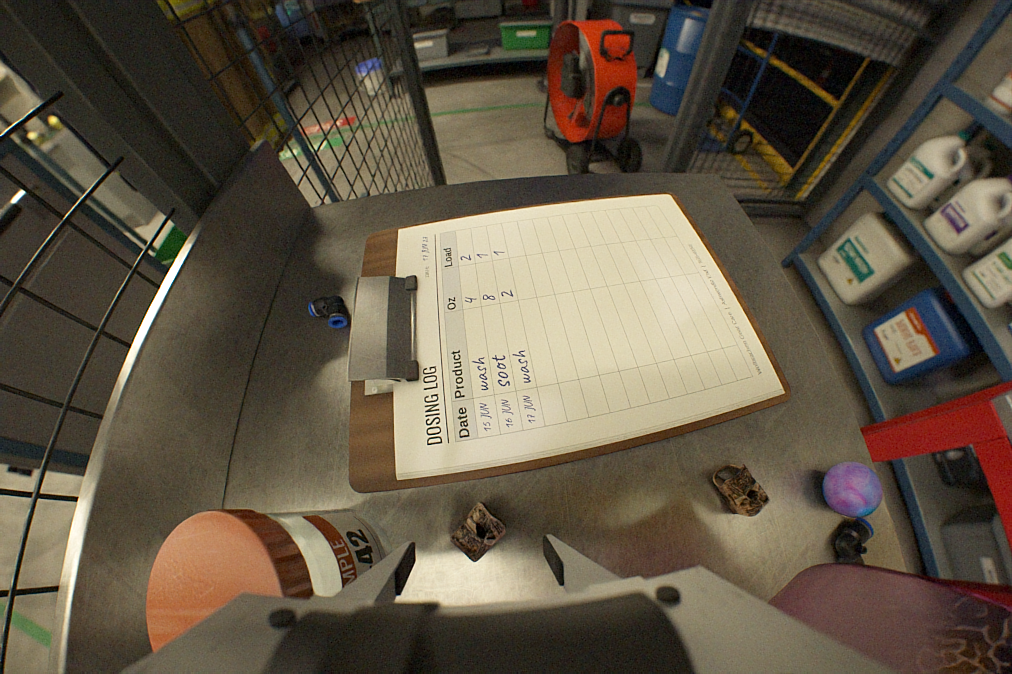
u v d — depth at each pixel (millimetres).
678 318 221
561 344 214
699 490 168
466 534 148
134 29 108
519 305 231
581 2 3256
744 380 195
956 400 359
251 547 79
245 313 215
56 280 404
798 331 216
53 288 398
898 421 477
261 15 2308
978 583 271
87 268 474
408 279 241
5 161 278
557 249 256
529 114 2139
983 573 460
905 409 864
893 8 587
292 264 271
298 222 290
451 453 182
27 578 647
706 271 241
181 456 144
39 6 59
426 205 299
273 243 251
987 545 469
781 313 225
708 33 740
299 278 261
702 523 158
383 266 257
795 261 1279
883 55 738
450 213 291
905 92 811
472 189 308
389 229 280
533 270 246
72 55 83
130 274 144
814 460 168
